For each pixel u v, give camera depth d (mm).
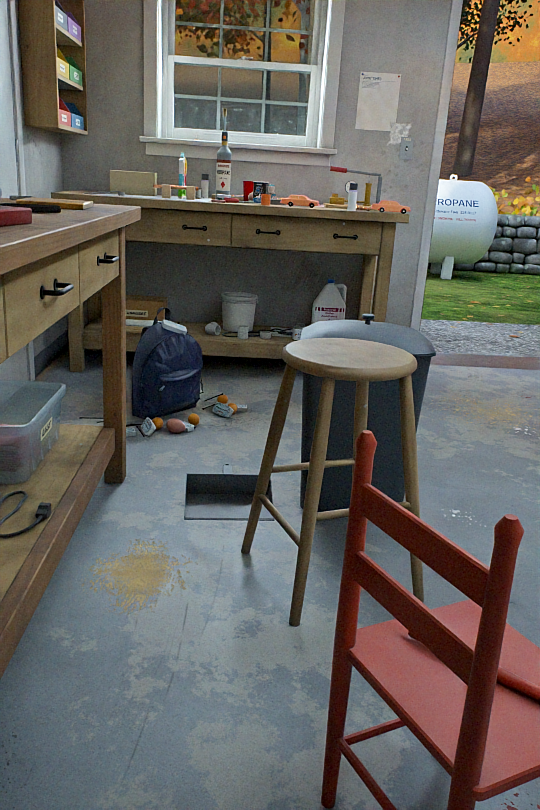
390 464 2182
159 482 2417
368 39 3702
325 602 1790
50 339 3772
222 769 1275
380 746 1348
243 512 2232
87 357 3937
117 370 2268
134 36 3672
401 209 3414
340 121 3820
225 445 2783
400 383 1682
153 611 1711
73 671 1495
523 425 3243
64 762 1271
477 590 827
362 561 1044
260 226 3443
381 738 1367
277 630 1668
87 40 3673
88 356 3959
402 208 3412
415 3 3657
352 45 3708
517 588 1910
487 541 2153
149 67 3703
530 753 929
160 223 3428
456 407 3448
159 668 1519
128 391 3383
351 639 1105
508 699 1022
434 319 5714
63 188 3892
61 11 3220
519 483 2596
